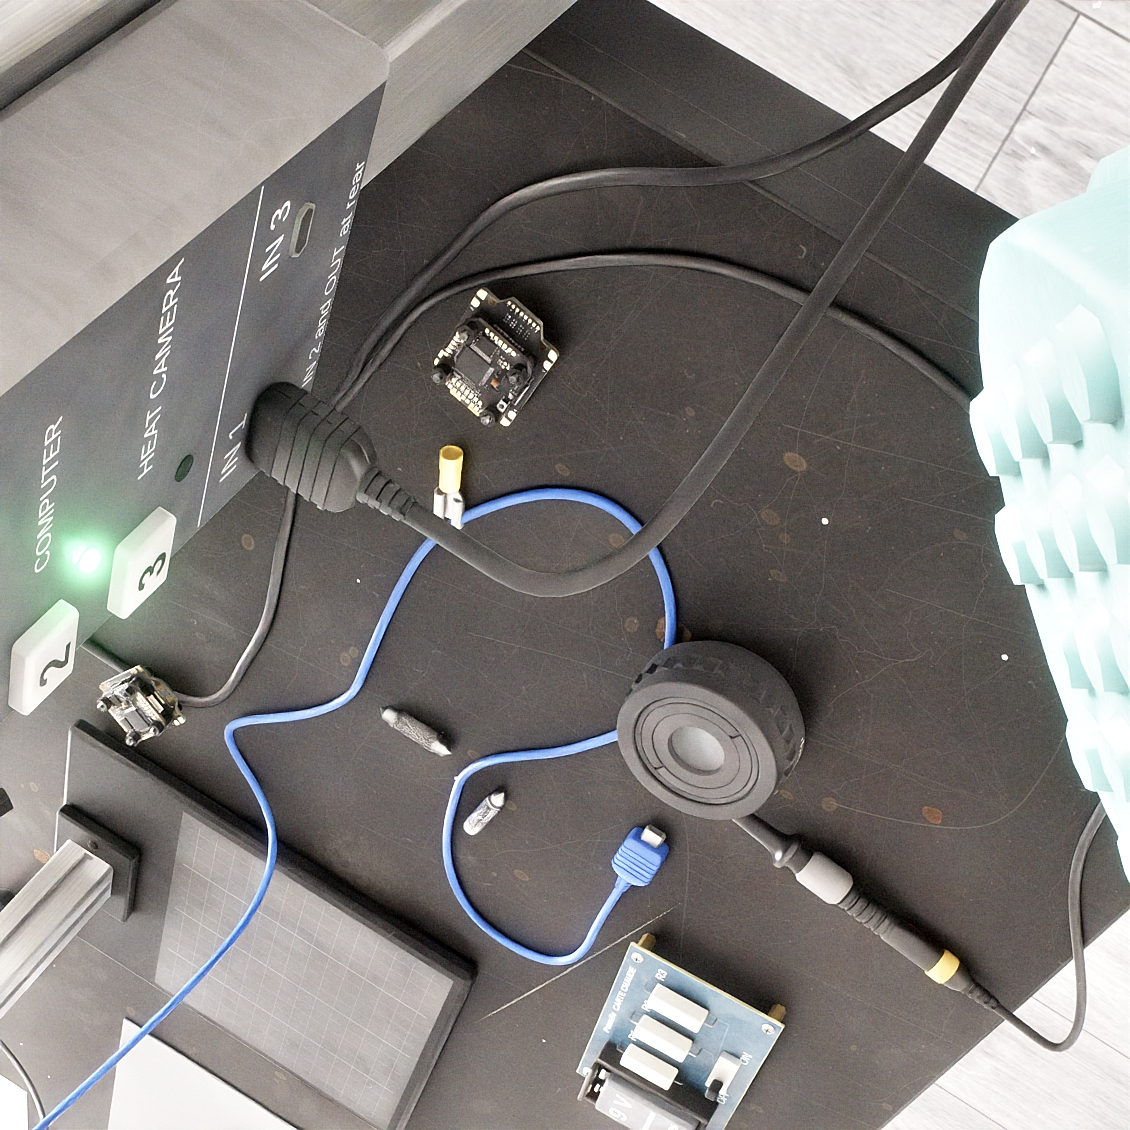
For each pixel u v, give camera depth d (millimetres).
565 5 467
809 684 591
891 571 543
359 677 704
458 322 562
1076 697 62
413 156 528
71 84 267
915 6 1129
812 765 616
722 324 514
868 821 621
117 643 780
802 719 594
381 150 411
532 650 648
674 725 599
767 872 666
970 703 562
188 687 775
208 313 284
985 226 499
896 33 1146
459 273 549
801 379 513
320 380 610
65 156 259
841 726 597
